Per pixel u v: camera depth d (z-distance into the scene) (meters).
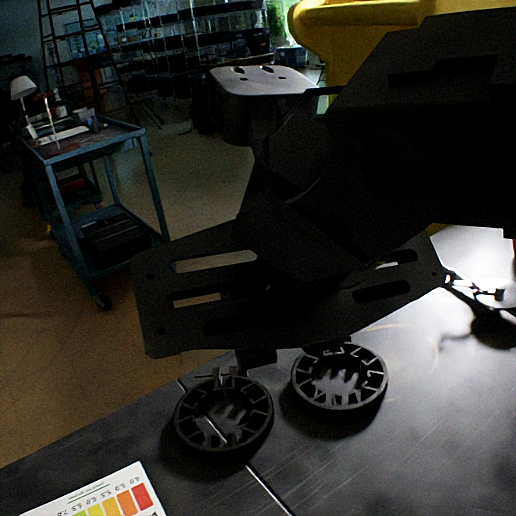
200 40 5.678
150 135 5.604
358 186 0.102
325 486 0.359
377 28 1.297
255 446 0.405
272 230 0.135
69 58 10.467
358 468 0.369
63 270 2.700
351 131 0.097
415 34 0.100
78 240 2.572
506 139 0.078
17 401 1.729
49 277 2.645
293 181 0.134
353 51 1.465
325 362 0.485
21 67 9.860
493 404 0.402
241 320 0.200
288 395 0.456
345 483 0.358
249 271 0.195
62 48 10.262
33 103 10.014
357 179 0.100
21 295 2.498
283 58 9.551
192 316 0.181
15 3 9.131
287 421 0.427
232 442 0.397
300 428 0.417
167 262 0.189
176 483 0.378
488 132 0.079
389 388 0.444
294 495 0.355
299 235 0.129
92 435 0.436
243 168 3.907
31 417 1.644
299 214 0.120
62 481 0.387
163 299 0.182
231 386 0.478
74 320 2.208
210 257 2.593
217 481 0.376
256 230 0.139
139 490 0.373
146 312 0.178
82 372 1.855
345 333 0.192
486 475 0.338
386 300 0.203
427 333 0.506
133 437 0.430
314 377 0.473
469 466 0.349
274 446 0.403
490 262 0.612
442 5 0.864
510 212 0.090
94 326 2.142
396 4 1.021
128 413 0.459
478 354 0.463
